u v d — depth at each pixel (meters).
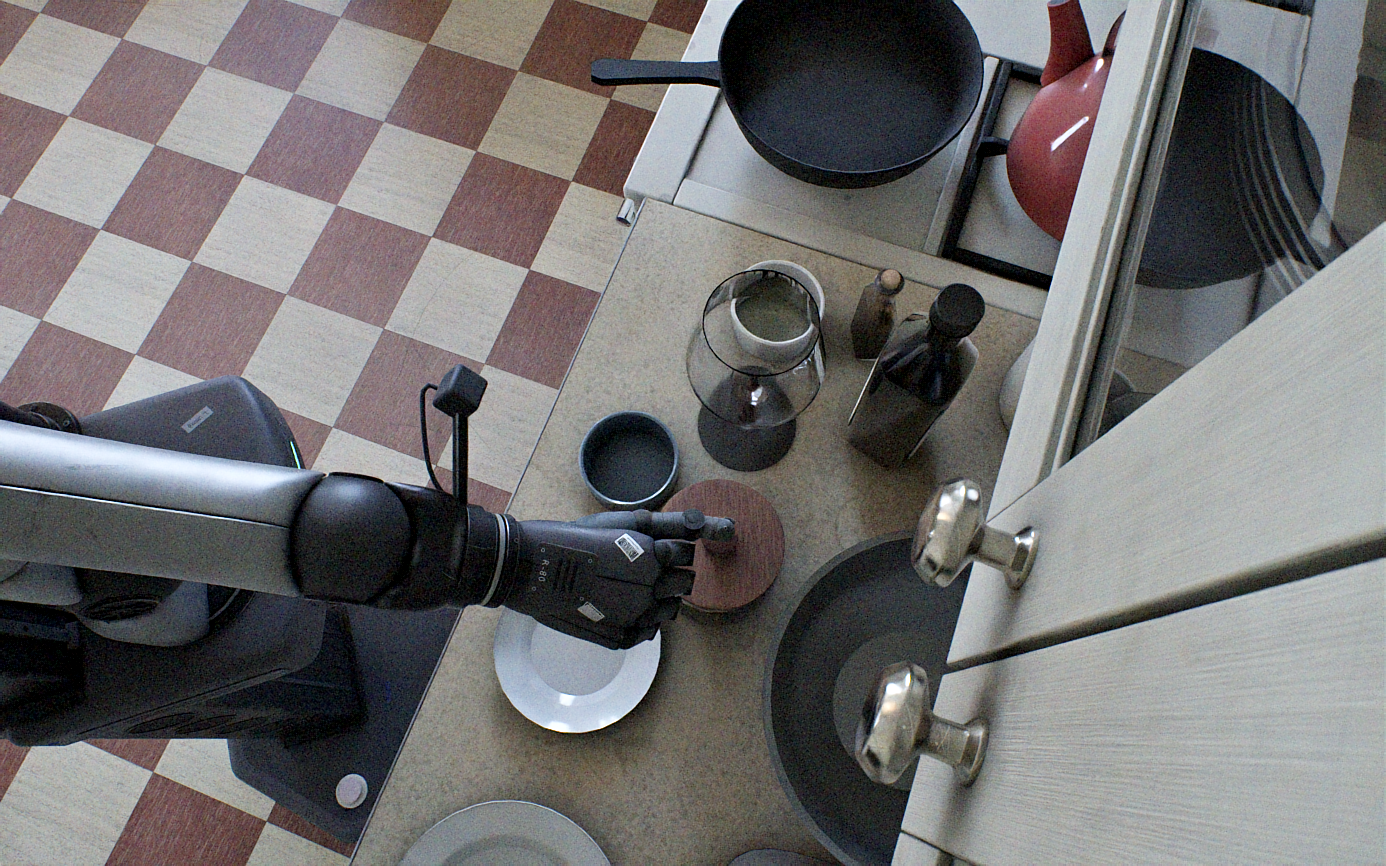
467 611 0.831
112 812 1.633
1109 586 0.204
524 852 0.761
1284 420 0.153
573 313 1.929
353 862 0.766
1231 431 0.171
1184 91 0.345
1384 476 0.122
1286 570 0.141
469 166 2.051
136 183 2.055
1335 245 0.317
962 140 0.986
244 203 2.032
